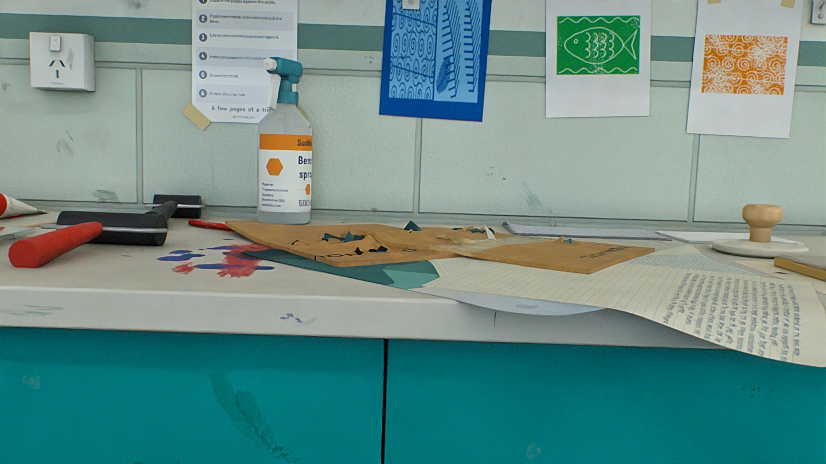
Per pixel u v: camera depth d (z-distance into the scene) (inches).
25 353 21.67
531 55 41.56
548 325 20.79
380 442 22.02
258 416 21.91
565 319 20.77
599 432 22.01
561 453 22.08
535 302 20.70
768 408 21.94
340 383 21.81
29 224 35.22
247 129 41.96
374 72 41.63
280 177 38.06
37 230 33.06
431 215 42.56
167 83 41.65
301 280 22.96
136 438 21.97
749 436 22.04
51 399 21.83
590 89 41.73
